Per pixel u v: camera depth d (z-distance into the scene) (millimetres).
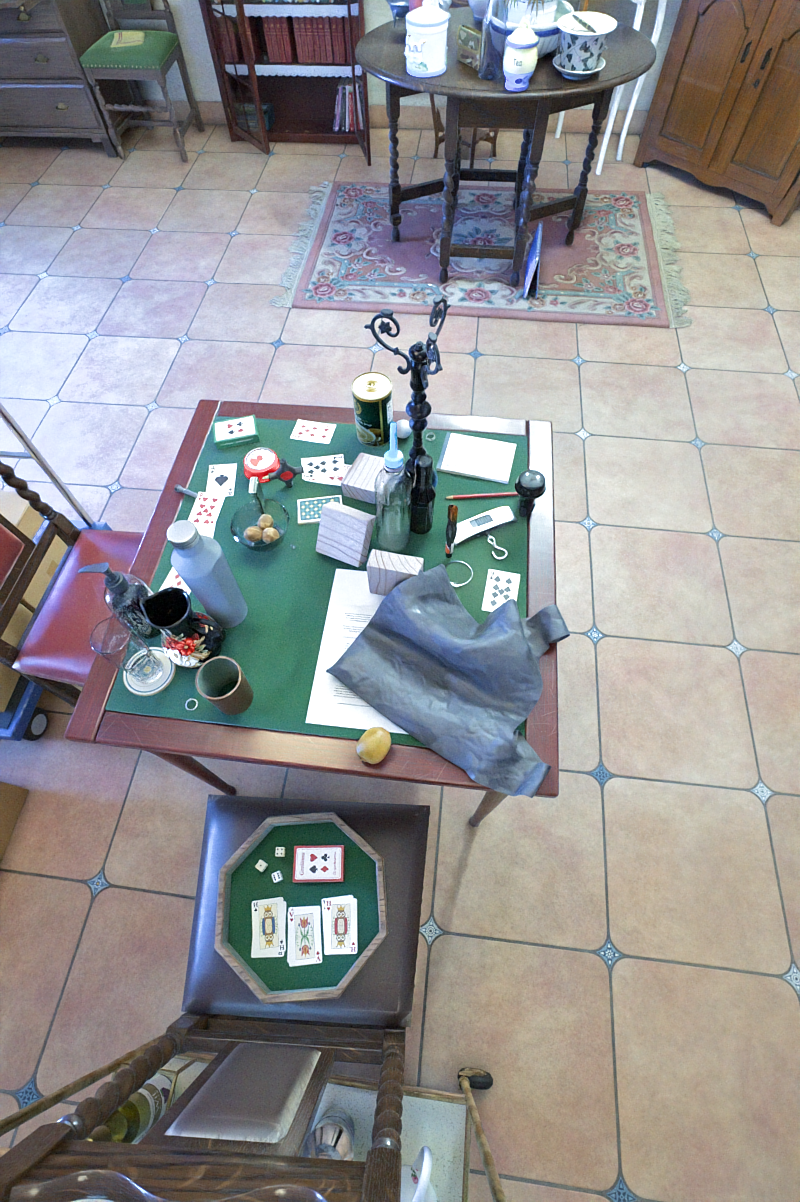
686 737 1585
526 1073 1238
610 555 1882
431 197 2979
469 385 2291
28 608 1596
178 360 2415
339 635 946
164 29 3125
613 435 2142
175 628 808
